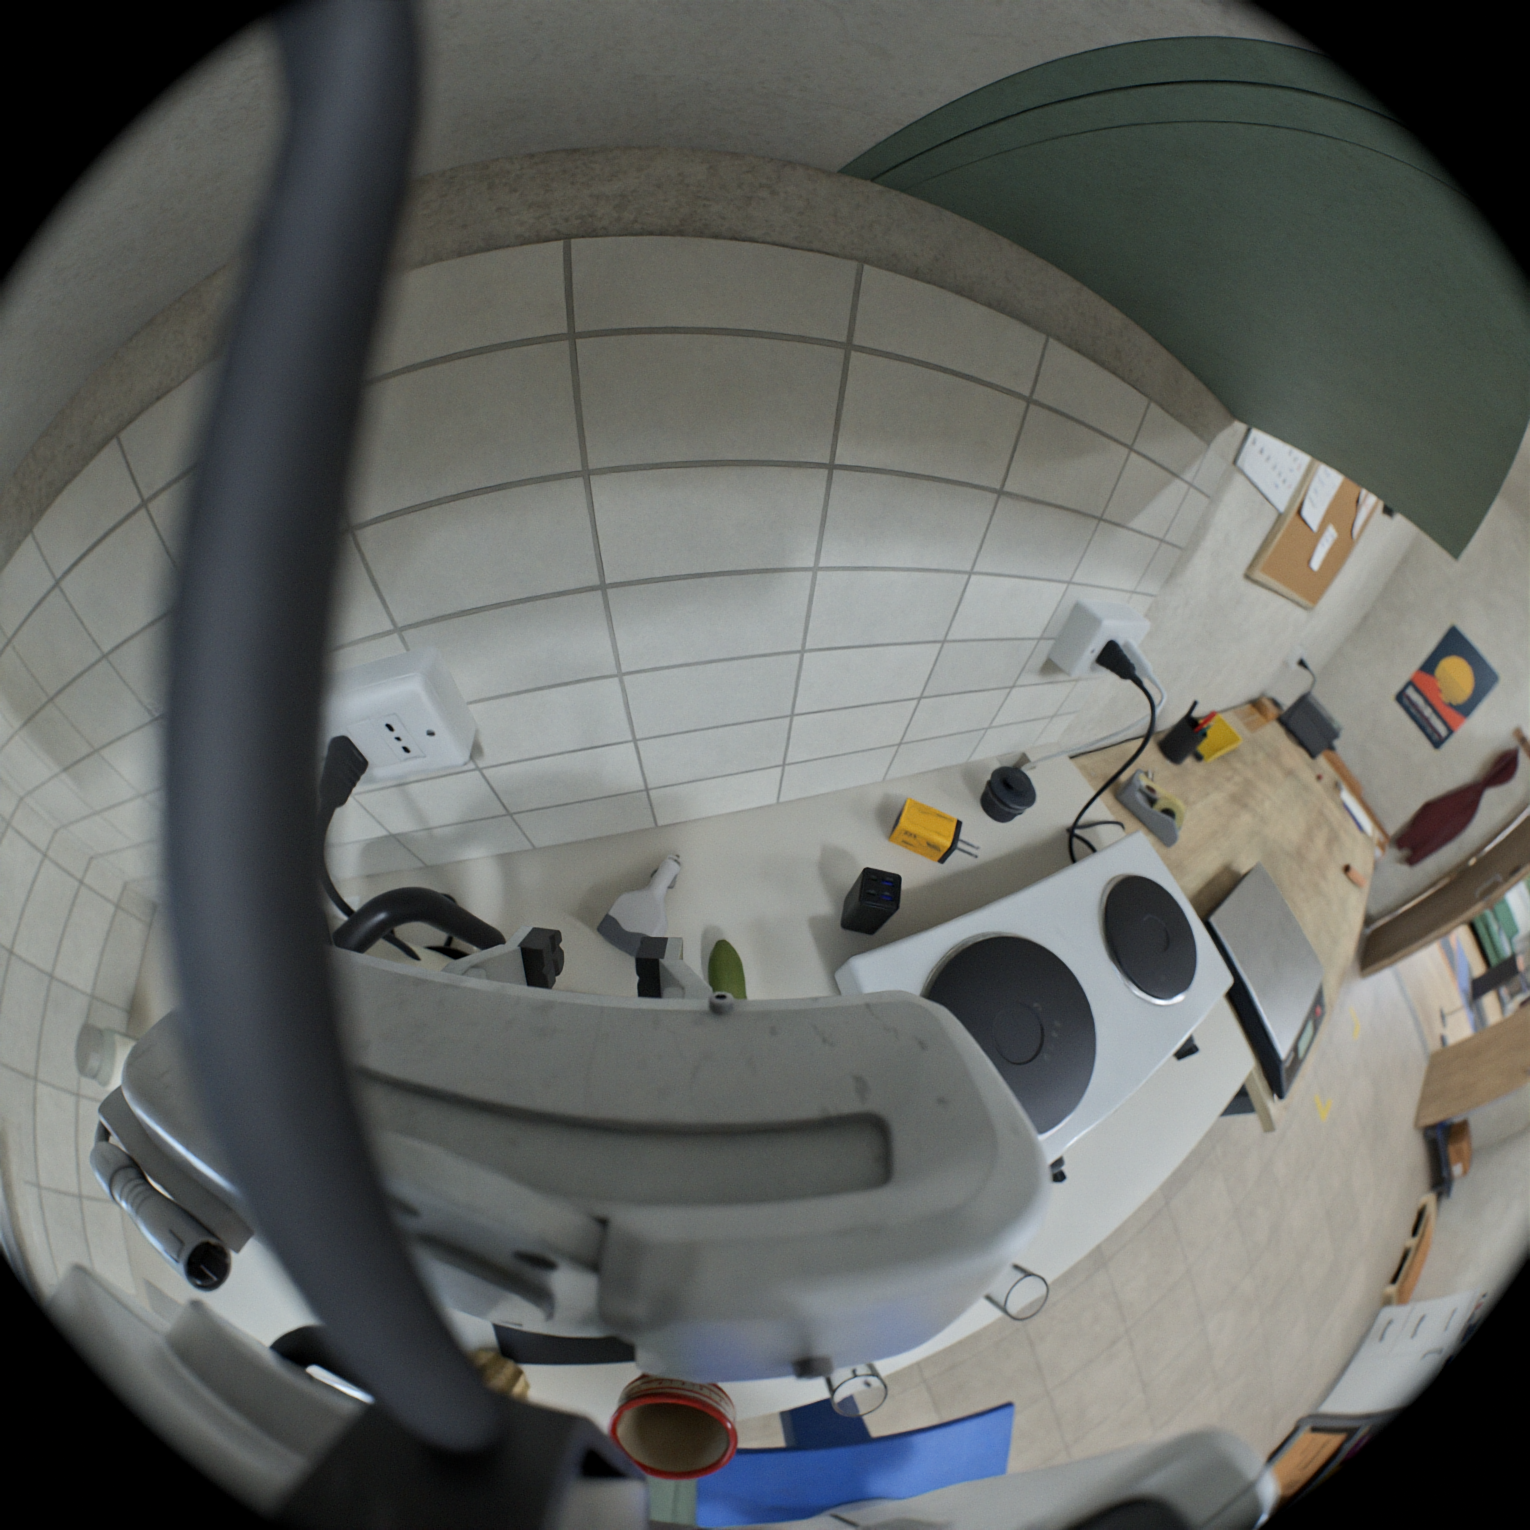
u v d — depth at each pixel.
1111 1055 0.261
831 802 0.520
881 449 0.221
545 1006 0.081
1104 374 0.185
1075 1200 0.224
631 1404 0.074
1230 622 0.536
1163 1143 0.242
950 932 0.343
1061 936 0.340
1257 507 0.314
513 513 0.192
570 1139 0.051
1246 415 0.182
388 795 0.311
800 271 0.130
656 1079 0.065
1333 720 0.796
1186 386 0.190
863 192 0.099
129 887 0.205
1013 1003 0.292
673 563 0.251
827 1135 0.057
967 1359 0.412
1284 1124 0.638
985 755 0.585
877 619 0.334
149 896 0.240
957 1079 0.062
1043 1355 0.367
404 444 0.138
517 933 0.125
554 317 0.122
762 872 0.452
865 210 0.108
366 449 0.130
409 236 0.064
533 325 0.122
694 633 0.298
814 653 0.345
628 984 0.361
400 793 0.315
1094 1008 0.291
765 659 0.336
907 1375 0.402
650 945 0.130
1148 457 0.245
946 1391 0.345
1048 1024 0.277
